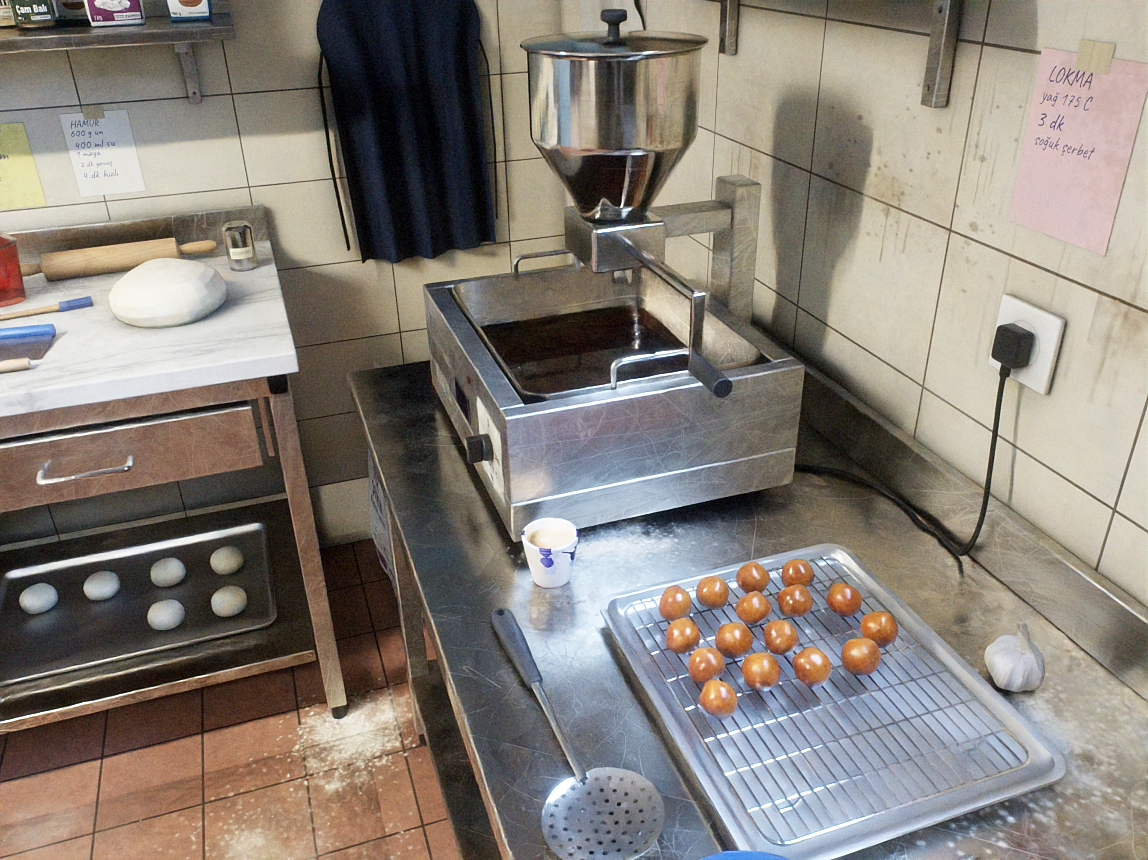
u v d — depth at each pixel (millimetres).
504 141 2299
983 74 1012
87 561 2260
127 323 1759
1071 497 999
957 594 1075
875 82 1182
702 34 1581
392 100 2164
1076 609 990
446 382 1398
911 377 1217
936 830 803
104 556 2270
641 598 1062
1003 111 994
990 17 989
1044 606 1033
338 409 2473
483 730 912
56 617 2091
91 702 1868
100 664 1960
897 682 952
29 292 1930
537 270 1495
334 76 2104
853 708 898
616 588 1098
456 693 957
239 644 2005
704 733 899
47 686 1907
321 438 2495
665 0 1688
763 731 900
